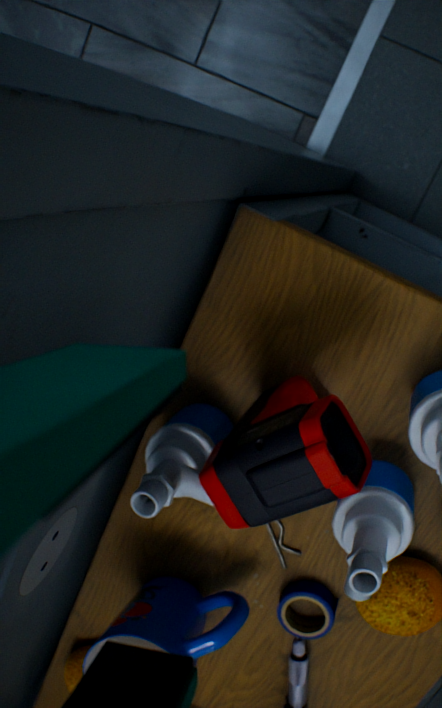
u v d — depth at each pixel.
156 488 0.423
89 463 0.052
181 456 0.459
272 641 0.573
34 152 0.207
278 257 0.481
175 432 0.476
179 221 0.415
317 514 0.528
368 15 1.147
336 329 0.484
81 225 0.286
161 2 1.237
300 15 1.179
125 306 0.397
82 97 0.238
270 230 0.477
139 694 0.081
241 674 0.593
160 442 0.482
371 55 1.166
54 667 0.656
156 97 0.510
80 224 0.285
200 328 0.512
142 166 0.295
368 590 0.394
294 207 0.599
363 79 1.181
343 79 1.189
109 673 0.084
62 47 1.313
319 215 0.705
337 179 1.021
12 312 0.265
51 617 0.629
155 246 0.395
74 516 0.317
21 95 0.185
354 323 0.479
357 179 1.233
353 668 0.559
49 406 0.051
